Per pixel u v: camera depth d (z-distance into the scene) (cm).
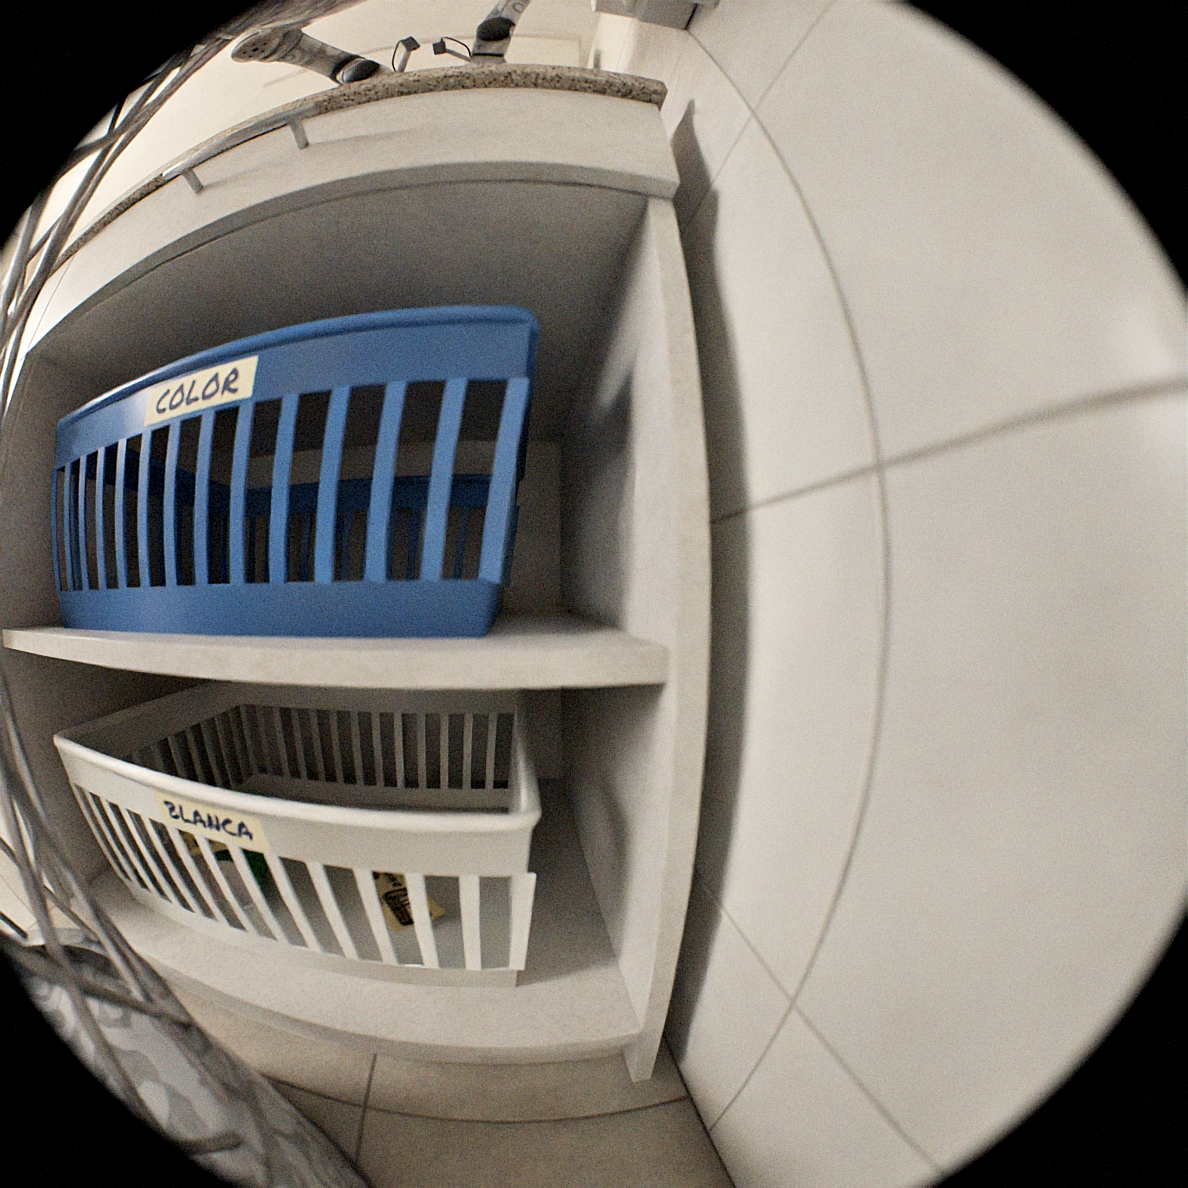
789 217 12.8
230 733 56.5
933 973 6.3
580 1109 17.4
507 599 69.5
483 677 19.1
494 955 28.8
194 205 10.9
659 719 21.7
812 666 16.1
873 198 7.8
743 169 14.7
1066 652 5.1
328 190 14.2
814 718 15.7
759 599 20.4
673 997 26.5
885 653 11.9
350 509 56.3
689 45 12.0
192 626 20.7
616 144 16.3
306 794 53.9
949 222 5.4
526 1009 22.8
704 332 24.1
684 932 26.6
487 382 47.0
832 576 14.8
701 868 25.2
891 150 5.5
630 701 27.5
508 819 22.1
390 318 19.9
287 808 19.6
